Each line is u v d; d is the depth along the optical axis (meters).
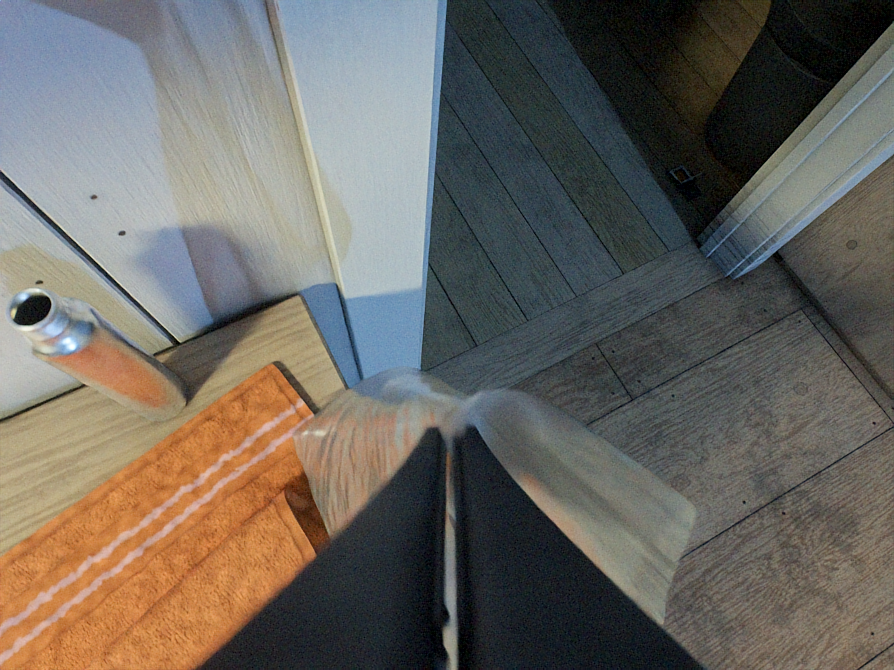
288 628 0.065
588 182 1.540
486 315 1.388
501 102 1.620
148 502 0.391
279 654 0.061
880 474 1.304
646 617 0.068
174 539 0.380
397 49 0.278
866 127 1.003
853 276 1.303
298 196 0.364
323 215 0.374
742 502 1.265
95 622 0.364
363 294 0.492
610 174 1.553
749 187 1.274
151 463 0.400
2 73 0.219
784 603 1.197
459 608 0.070
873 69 0.944
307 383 0.430
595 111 1.627
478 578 0.075
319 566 0.076
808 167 1.130
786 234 1.262
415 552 0.079
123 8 0.220
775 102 1.353
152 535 0.384
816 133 1.074
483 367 1.341
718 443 1.308
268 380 0.426
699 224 1.513
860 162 1.052
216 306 0.428
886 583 1.223
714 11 1.787
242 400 0.419
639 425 1.313
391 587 0.072
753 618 1.184
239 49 0.257
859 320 1.337
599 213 1.508
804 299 1.451
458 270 1.427
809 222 1.272
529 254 1.453
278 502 0.364
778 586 1.208
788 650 1.167
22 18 0.207
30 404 0.423
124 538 0.383
